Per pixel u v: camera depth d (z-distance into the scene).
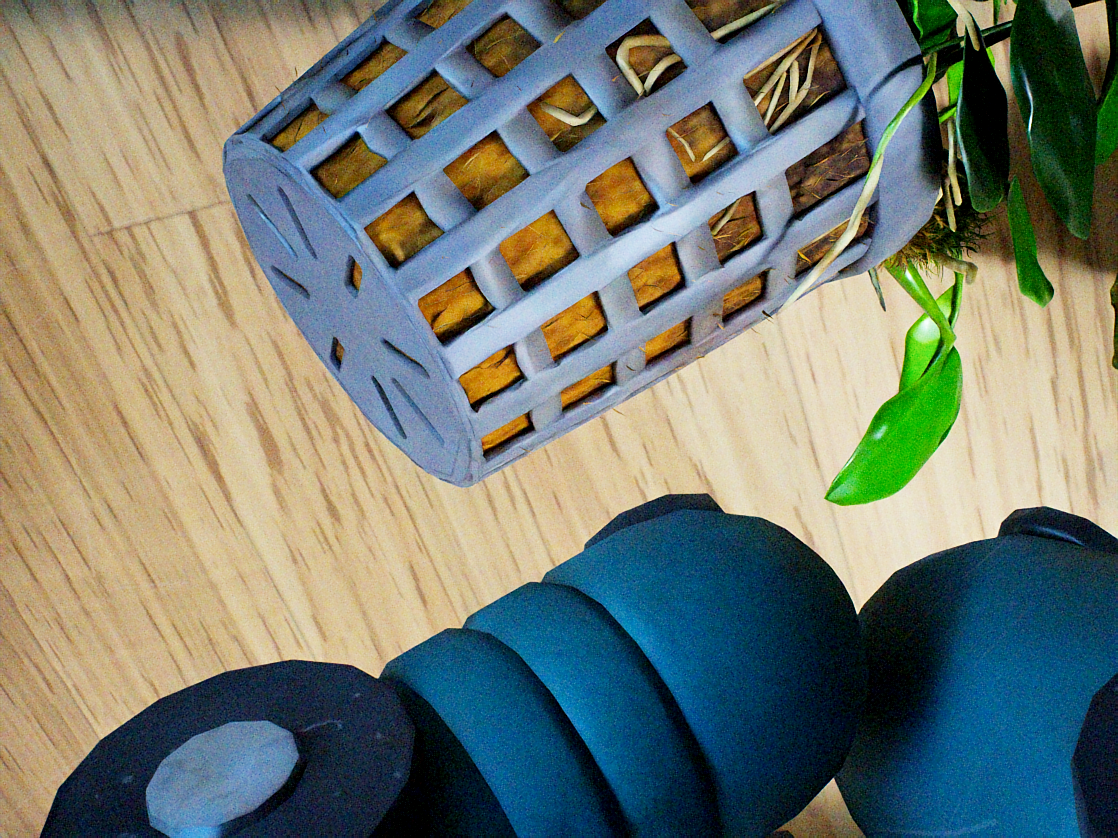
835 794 0.301
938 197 0.179
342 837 0.070
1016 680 0.084
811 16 0.153
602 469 0.261
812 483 0.261
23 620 0.285
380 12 0.163
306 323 0.174
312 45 0.223
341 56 0.156
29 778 0.307
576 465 0.261
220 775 0.074
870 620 0.094
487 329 0.147
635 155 0.149
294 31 0.222
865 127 0.158
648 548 0.082
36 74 0.227
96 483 0.267
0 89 0.228
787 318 0.244
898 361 0.247
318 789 0.072
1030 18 0.154
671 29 0.151
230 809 0.072
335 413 0.257
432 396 0.154
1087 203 0.167
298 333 0.249
